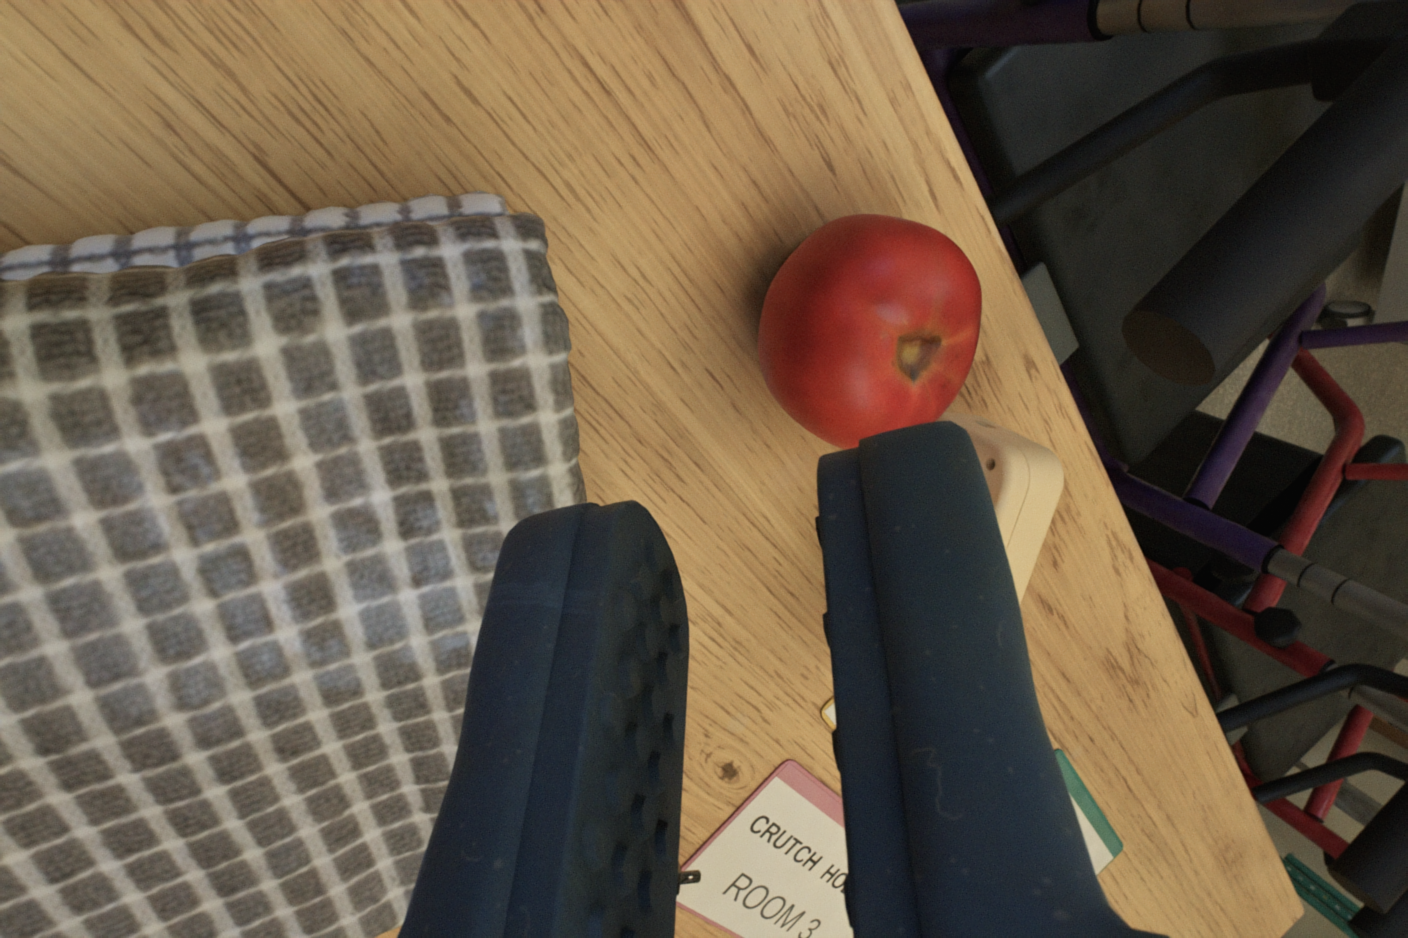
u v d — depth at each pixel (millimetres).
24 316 137
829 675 337
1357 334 755
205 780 173
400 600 175
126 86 178
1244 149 660
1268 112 655
